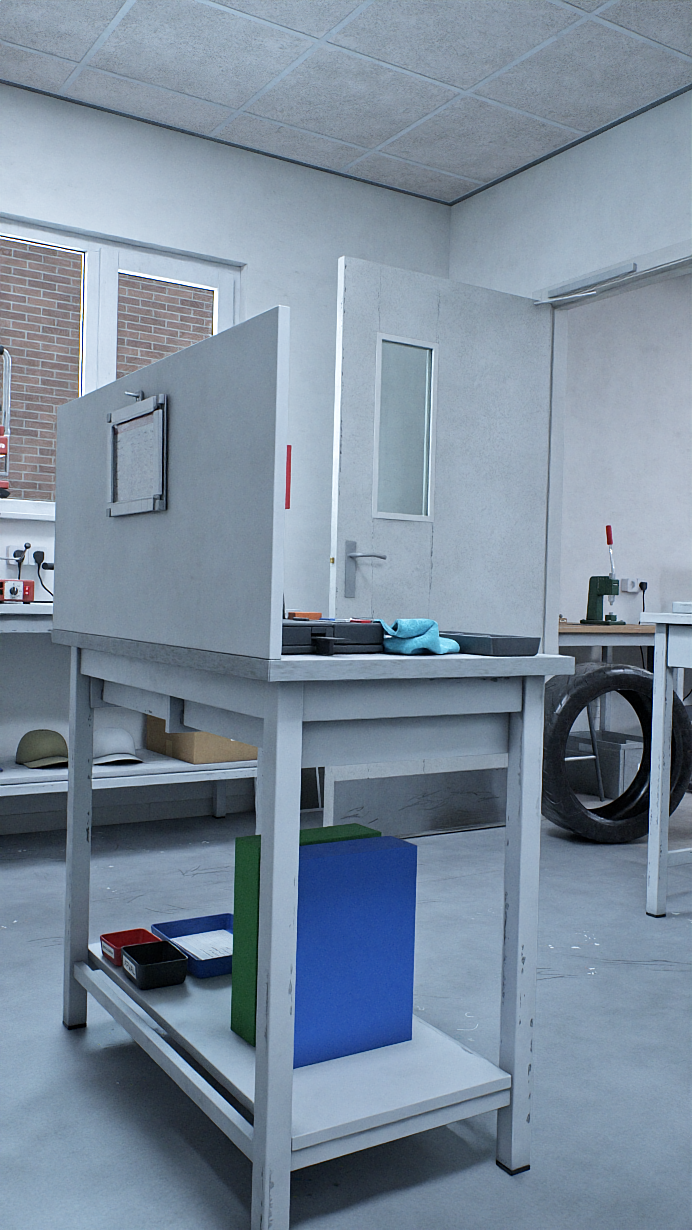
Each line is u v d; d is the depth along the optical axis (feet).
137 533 5.821
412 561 12.836
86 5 10.631
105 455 6.288
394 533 12.681
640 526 18.175
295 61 11.622
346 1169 5.448
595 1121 6.021
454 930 9.411
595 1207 5.167
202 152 13.696
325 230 14.702
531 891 5.437
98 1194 5.163
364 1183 5.323
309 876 5.434
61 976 8.042
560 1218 5.067
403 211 15.385
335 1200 5.166
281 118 13.042
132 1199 5.129
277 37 11.140
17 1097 6.121
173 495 5.395
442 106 12.593
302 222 14.506
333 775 12.319
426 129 13.237
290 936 4.687
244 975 5.758
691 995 8.001
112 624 6.143
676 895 10.734
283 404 4.479
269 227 14.241
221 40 11.231
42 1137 5.683
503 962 5.497
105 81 12.212
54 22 10.967
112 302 13.228
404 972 5.772
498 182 14.878
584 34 10.918
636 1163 5.582
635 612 18.172
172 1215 5.006
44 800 12.852
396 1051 5.664
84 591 6.586
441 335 12.970
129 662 6.247
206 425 5.061
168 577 5.436
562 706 12.596
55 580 7.110
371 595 12.530
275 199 14.276
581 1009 7.668
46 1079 6.354
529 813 5.414
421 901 10.280
